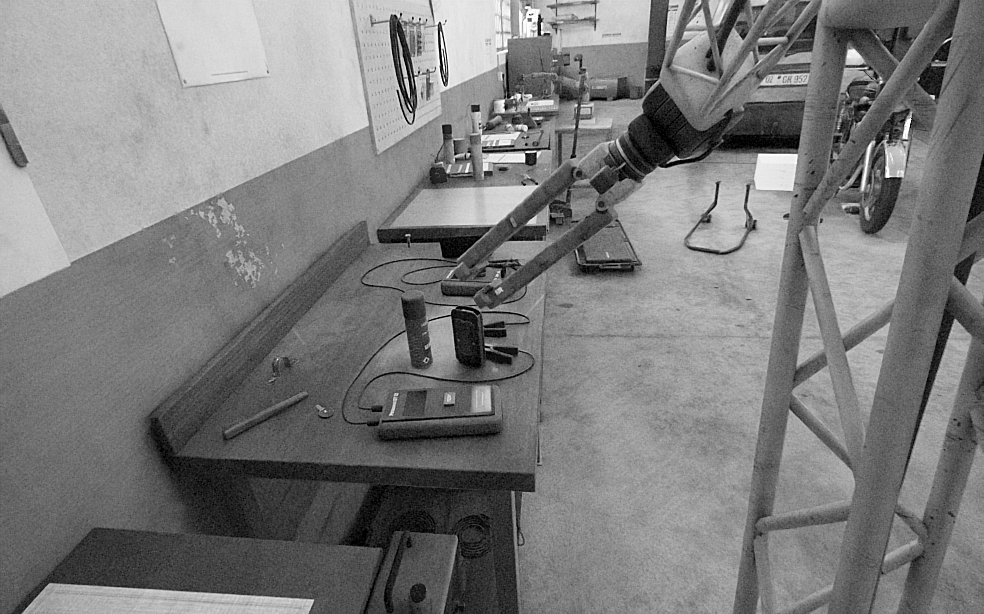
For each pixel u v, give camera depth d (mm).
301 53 1278
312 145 1334
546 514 1716
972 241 137
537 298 1230
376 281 1386
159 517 823
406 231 1785
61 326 662
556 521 1689
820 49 199
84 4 694
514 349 1009
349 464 777
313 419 878
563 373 2430
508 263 1407
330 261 1372
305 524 1296
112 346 737
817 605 277
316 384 971
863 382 2221
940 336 187
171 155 850
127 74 763
